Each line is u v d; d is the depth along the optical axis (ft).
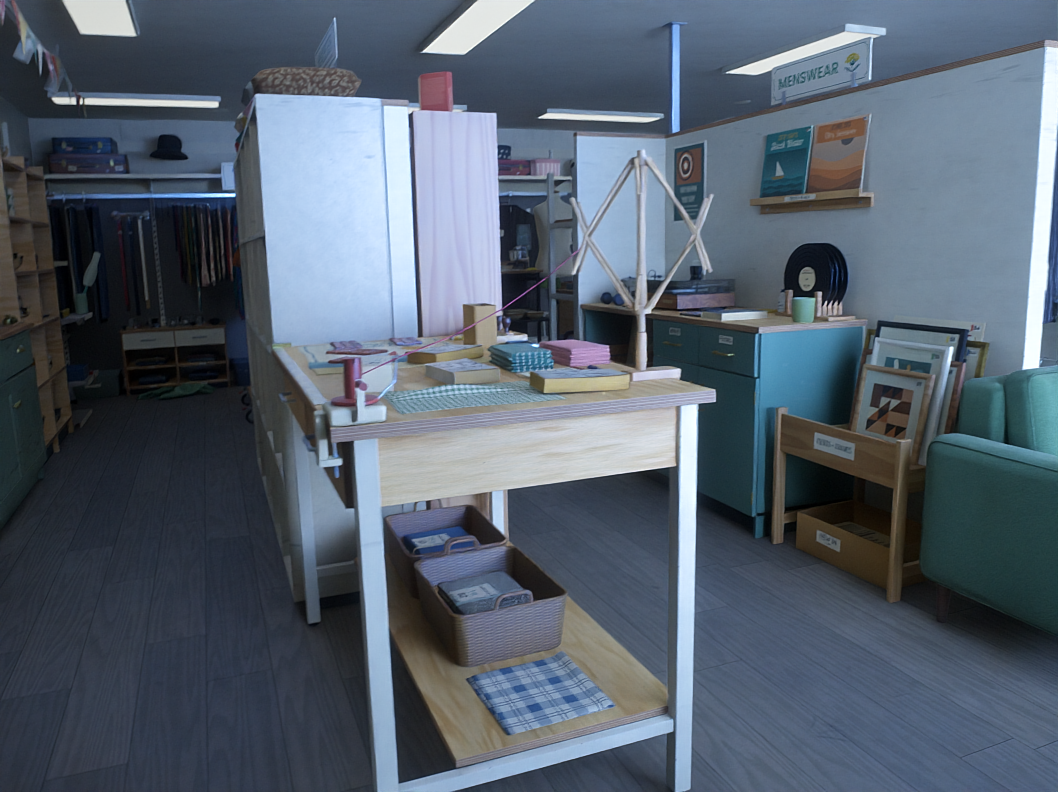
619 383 5.187
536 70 18.367
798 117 11.729
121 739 6.506
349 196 8.242
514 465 4.843
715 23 14.700
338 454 4.696
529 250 25.472
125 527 11.695
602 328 15.099
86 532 11.509
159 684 7.354
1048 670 7.181
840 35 15.227
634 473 13.894
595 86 20.380
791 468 10.729
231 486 13.675
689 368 11.718
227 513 12.246
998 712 6.570
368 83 19.299
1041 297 8.707
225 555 10.528
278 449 9.649
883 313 10.569
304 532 8.274
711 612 8.574
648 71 18.728
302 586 8.691
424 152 8.456
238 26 14.081
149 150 23.427
